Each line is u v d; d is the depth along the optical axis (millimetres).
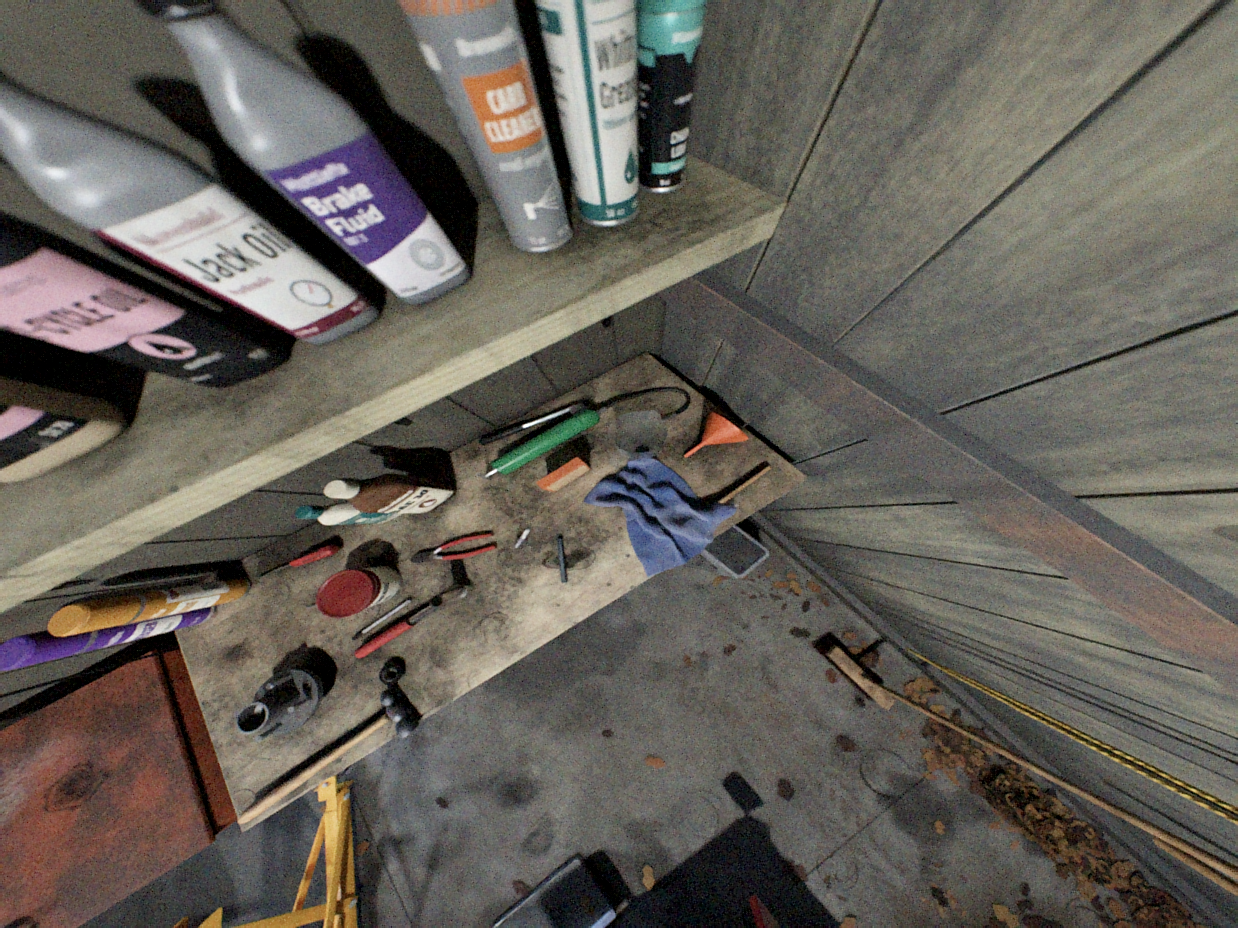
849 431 522
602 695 1263
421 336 254
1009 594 529
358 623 597
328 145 163
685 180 306
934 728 1163
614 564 608
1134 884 996
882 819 1087
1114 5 155
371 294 275
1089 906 989
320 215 185
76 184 138
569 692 1273
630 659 1302
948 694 1102
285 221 253
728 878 1058
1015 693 784
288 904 1100
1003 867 1030
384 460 615
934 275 285
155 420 240
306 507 504
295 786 494
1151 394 241
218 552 597
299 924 923
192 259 174
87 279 161
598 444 700
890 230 285
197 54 130
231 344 219
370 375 243
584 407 696
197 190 156
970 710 1052
